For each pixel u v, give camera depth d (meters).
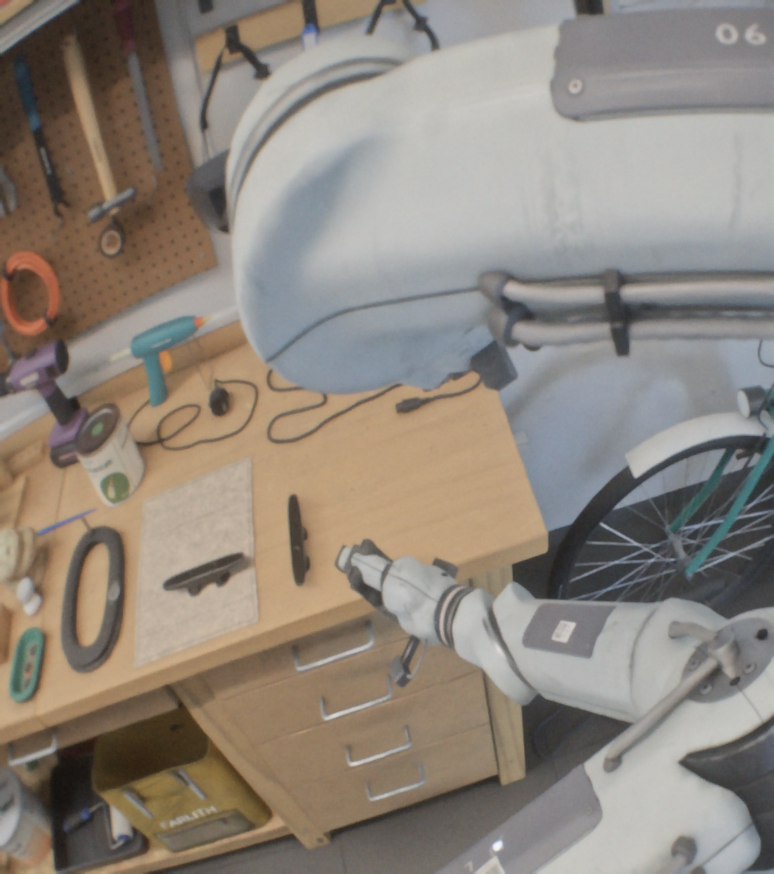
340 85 0.155
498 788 1.719
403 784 1.494
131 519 1.005
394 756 1.386
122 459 0.984
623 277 0.160
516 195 0.148
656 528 2.122
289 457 1.059
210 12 0.762
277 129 0.156
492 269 0.162
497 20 0.965
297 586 0.935
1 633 0.858
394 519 0.991
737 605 1.981
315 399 1.125
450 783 1.575
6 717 0.813
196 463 1.062
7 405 1.043
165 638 0.888
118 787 1.263
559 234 0.150
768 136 0.127
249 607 0.914
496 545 0.965
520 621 0.614
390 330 0.189
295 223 0.154
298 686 1.092
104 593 0.931
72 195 0.835
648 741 0.338
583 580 2.029
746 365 1.813
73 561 0.939
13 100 0.651
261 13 0.791
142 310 1.083
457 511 0.996
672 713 0.339
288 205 0.149
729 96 0.125
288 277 0.166
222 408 1.104
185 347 1.163
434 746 1.411
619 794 0.323
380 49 0.168
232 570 0.946
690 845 0.302
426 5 0.905
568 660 0.528
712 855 0.312
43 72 0.654
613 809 0.320
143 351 1.047
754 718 0.302
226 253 1.090
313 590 0.931
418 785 1.423
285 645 1.005
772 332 0.159
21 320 0.897
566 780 0.353
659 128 0.133
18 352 0.965
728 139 0.130
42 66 0.646
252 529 0.983
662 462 1.350
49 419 1.103
